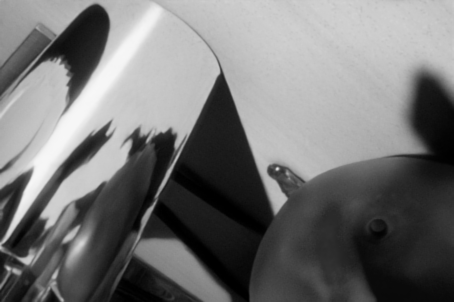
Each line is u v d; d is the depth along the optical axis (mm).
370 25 275
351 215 280
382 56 288
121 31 340
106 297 334
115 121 328
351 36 288
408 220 274
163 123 340
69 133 321
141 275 958
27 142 319
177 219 648
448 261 267
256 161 444
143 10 344
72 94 327
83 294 319
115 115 328
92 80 330
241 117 403
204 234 642
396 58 284
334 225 282
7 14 459
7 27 478
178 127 347
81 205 317
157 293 1009
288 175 423
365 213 278
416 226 272
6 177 312
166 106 340
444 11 247
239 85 373
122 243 333
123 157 328
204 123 437
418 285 265
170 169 352
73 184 317
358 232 275
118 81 332
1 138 321
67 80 330
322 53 308
